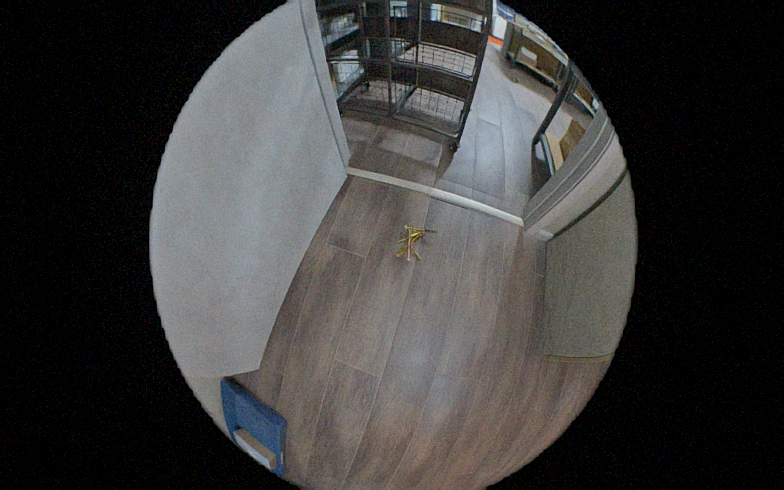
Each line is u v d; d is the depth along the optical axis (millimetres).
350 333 667
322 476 400
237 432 361
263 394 557
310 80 416
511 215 815
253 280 501
